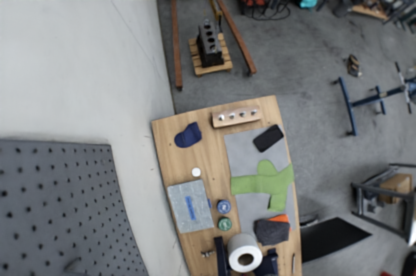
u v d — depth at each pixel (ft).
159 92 3.324
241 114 2.046
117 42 1.522
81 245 0.580
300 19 5.368
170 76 5.293
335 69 5.300
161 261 1.493
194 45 5.001
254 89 5.273
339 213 5.135
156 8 4.789
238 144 2.256
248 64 4.750
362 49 5.339
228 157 2.251
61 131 0.689
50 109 0.620
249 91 5.271
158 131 2.277
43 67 0.565
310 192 5.168
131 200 1.311
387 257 5.020
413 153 5.184
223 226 2.141
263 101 2.286
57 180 0.559
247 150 2.253
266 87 5.275
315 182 5.177
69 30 0.746
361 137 5.218
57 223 0.492
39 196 0.443
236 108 2.284
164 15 5.375
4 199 0.289
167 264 1.610
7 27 0.302
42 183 0.473
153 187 1.914
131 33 2.009
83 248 0.584
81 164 0.748
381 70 5.311
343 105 5.256
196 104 5.262
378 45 5.357
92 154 0.863
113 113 1.311
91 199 0.761
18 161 0.377
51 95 0.629
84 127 0.895
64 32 0.700
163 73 4.203
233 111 2.101
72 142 0.765
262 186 2.225
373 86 5.284
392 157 5.187
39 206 0.430
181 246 2.342
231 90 5.273
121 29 1.649
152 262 1.304
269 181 2.218
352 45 5.341
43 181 0.481
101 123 1.102
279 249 2.221
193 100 5.266
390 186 4.064
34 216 0.393
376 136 5.218
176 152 2.268
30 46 0.460
